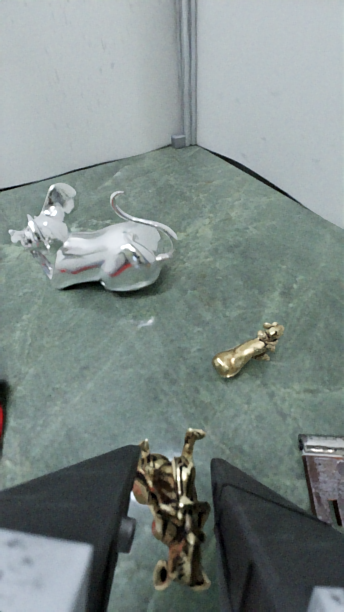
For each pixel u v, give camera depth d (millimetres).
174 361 198
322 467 143
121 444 164
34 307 242
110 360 202
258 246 279
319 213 308
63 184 223
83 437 167
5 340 219
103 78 371
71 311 236
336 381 181
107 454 76
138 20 347
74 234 230
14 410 181
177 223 315
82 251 222
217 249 280
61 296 249
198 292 242
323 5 228
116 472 65
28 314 237
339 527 133
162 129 456
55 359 205
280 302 229
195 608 117
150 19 355
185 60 382
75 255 223
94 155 434
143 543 133
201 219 317
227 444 160
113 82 378
